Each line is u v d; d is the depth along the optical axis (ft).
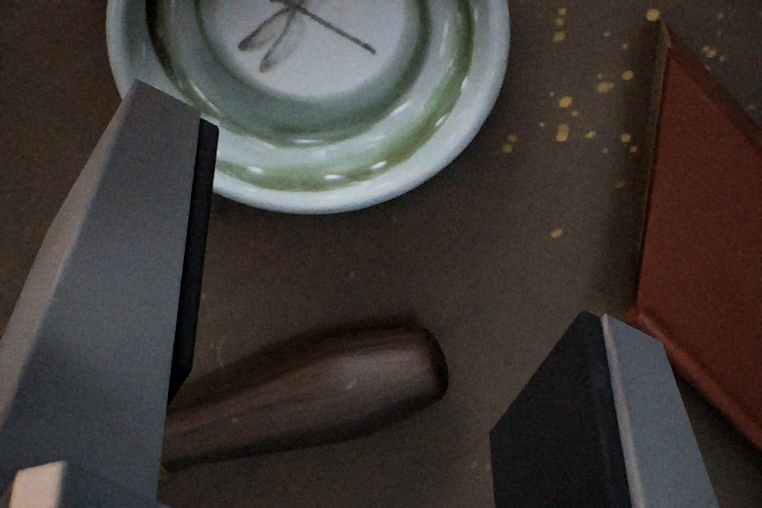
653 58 1.725
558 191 1.793
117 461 0.401
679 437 0.533
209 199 0.503
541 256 1.828
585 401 0.536
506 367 1.892
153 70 1.669
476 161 1.777
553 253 1.827
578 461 0.523
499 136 1.764
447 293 1.848
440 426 1.927
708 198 1.721
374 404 1.805
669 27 1.710
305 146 1.724
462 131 1.675
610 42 1.717
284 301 1.852
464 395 1.908
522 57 1.724
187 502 1.973
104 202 0.472
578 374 0.547
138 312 0.445
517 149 1.771
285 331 1.869
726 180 1.712
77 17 1.701
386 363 1.803
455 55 1.675
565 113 1.752
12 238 1.814
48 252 0.501
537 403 0.564
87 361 0.421
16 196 1.791
